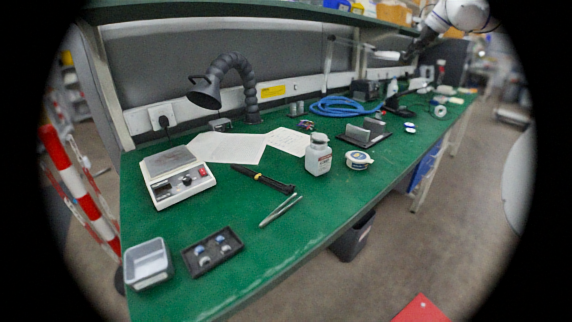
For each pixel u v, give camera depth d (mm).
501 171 1707
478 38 4002
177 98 752
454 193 1490
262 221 395
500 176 1635
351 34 1291
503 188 230
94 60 512
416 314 758
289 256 324
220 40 805
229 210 422
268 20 900
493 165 1814
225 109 867
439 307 773
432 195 1494
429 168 1069
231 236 357
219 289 272
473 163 1872
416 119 899
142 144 728
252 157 618
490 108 3837
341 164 572
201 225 384
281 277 303
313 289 932
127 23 573
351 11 853
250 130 808
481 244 1038
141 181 512
